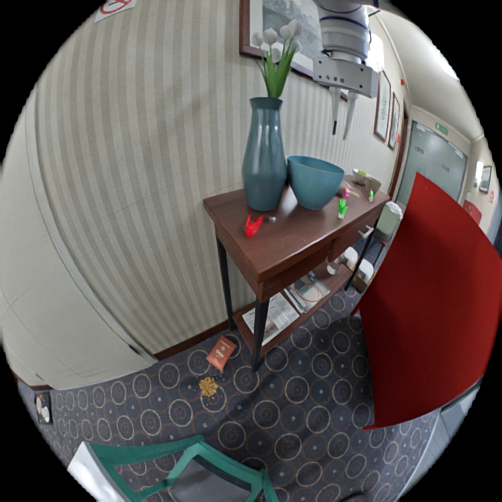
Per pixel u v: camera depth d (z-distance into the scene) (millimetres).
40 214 147
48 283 224
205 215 536
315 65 175
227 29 207
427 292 338
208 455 378
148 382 689
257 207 412
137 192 365
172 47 187
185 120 338
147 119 279
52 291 244
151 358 745
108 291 432
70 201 229
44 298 214
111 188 309
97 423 342
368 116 715
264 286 339
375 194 663
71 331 347
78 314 358
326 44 116
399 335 468
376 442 335
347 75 143
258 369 819
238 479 293
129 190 347
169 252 524
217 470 310
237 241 328
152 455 154
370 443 350
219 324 930
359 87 142
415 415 166
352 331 937
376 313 710
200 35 194
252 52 273
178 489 182
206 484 230
